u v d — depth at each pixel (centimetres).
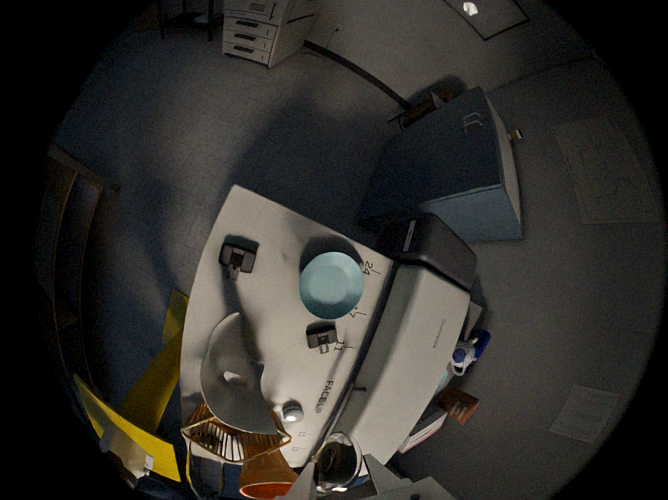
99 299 38.8
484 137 53.6
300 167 118.4
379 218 114.7
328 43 100.1
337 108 130.9
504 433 29.0
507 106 78.5
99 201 38.5
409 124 162.0
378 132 151.3
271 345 26.4
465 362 44.9
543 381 29.7
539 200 57.1
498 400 42.2
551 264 46.4
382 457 28.8
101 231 42.5
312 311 28.2
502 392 43.0
